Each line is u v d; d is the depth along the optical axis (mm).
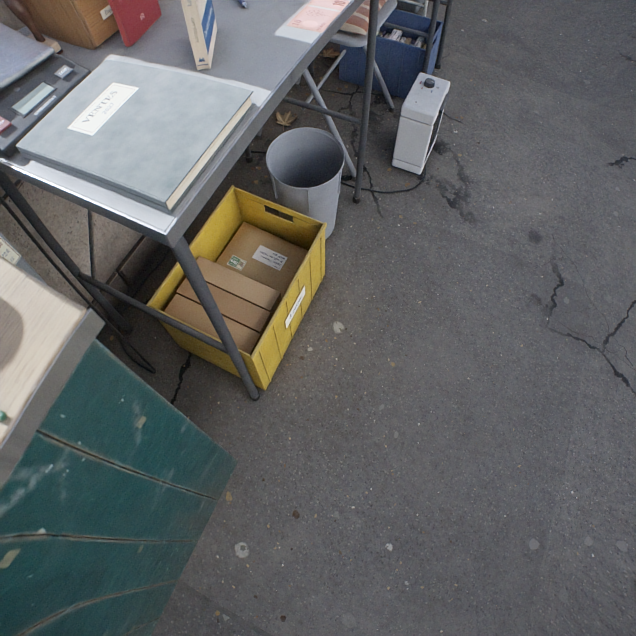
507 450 1029
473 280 1263
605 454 1005
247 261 1160
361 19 1099
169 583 773
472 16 2039
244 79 556
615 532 920
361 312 1222
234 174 1500
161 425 521
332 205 1224
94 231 1079
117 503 479
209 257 1156
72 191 472
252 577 916
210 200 1444
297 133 1214
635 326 1174
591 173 1477
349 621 867
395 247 1330
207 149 466
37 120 518
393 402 1094
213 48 594
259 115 527
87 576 458
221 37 614
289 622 869
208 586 907
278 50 588
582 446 1020
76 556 422
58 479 357
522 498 973
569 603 858
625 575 884
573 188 1437
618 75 1771
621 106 1670
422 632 847
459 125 1594
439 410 1081
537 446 1029
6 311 327
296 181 1355
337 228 1373
